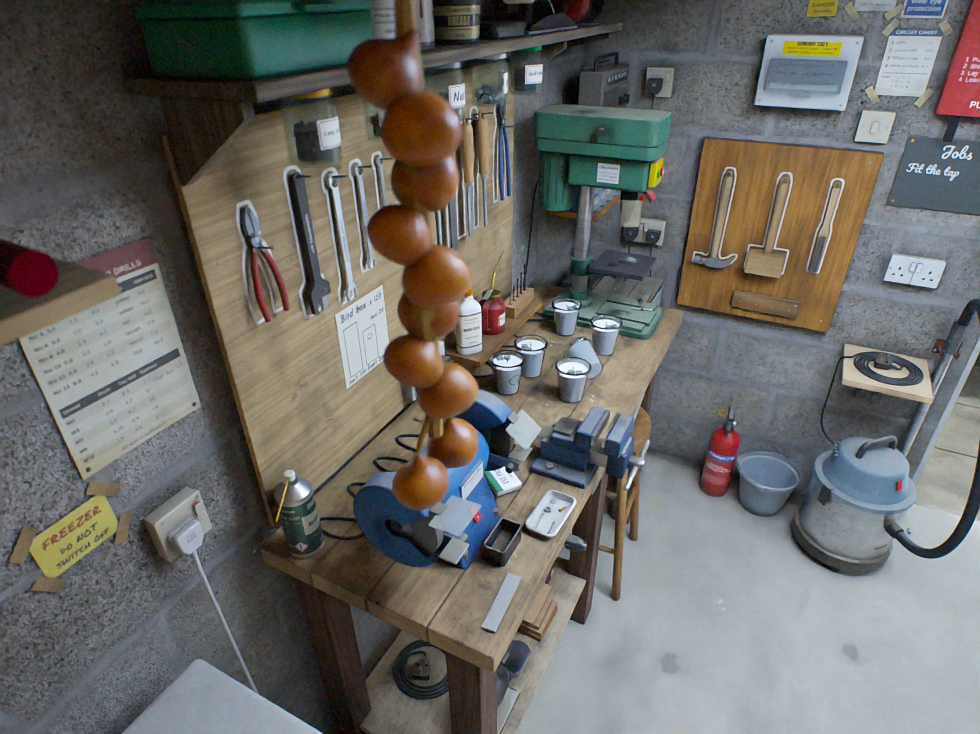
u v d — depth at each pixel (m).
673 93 1.999
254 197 0.904
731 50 1.865
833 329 2.119
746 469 2.452
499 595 1.048
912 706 1.741
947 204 1.788
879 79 1.726
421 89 0.452
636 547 2.266
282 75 0.710
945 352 1.934
